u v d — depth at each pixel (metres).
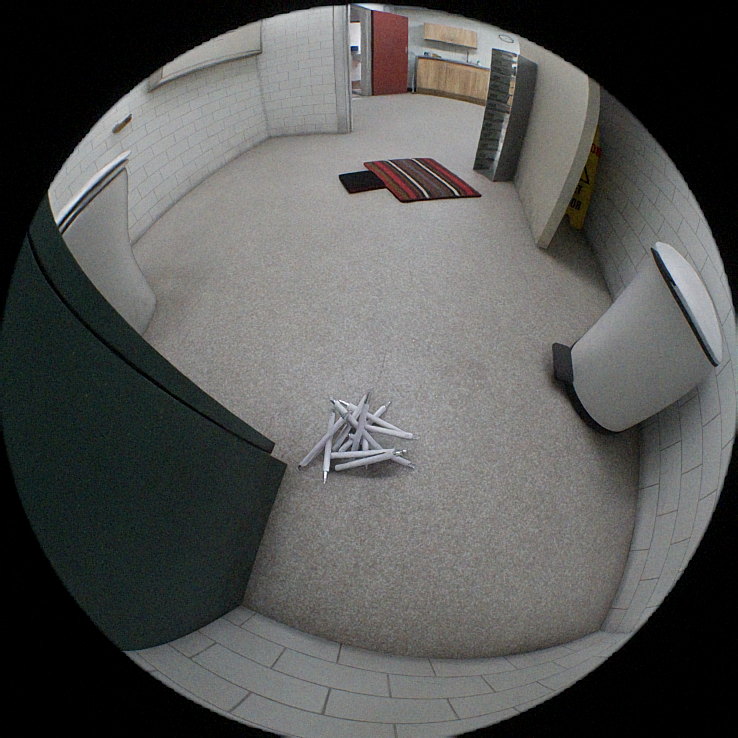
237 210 0.839
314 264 0.671
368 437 0.433
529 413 0.484
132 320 0.530
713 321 0.136
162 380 0.156
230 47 0.387
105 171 0.229
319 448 0.431
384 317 0.588
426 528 0.398
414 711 0.119
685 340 0.196
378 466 0.447
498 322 0.584
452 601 0.337
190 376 0.526
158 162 0.721
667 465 0.309
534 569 0.349
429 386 0.513
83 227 0.252
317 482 0.434
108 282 0.410
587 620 0.260
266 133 1.309
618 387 0.360
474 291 0.627
